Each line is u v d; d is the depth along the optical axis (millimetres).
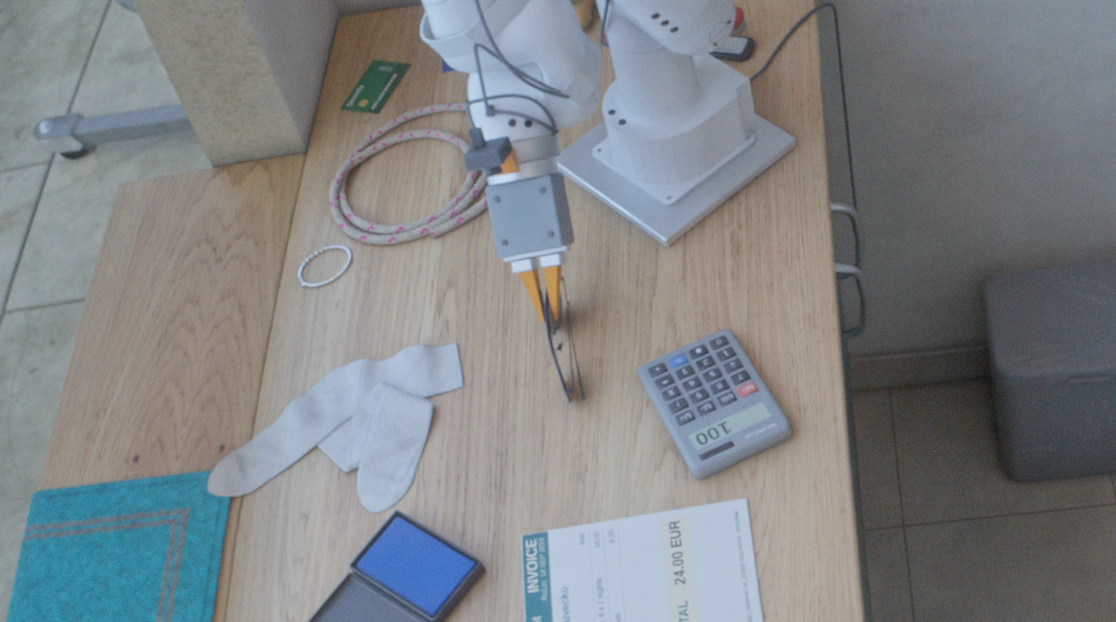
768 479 1465
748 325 1563
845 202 2277
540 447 1480
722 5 1404
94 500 1430
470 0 1299
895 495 2524
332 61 1781
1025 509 2514
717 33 1425
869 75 2080
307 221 1638
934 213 2323
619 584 1399
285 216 1642
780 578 1408
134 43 3135
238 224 1636
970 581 2442
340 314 1566
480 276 1595
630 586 1398
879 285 2440
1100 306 2345
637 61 1522
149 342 1544
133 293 1581
